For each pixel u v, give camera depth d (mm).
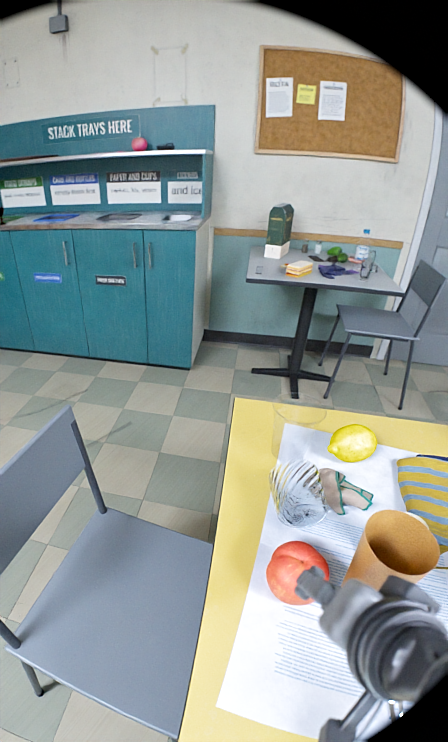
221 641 427
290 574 428
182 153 1811
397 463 652
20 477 652
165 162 2146
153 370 2441
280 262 1927
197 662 407
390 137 1739
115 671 626
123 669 629
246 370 2408
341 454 650
